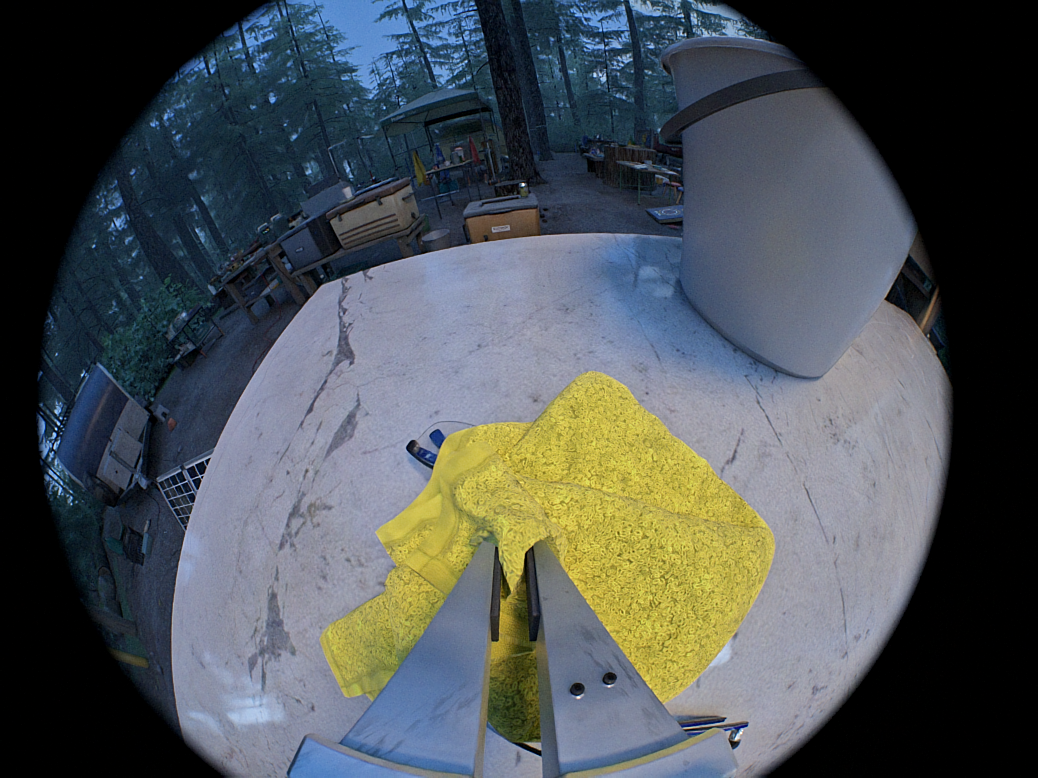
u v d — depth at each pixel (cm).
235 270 217.7
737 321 16.5
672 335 20.2
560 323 23.2
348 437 20.0
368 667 8.4
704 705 5.3
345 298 36.5
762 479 11.8
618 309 23.2
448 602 5.5
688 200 16.1
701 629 5.9
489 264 32.7
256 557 14.5
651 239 32.2
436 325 26.4
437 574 8.6
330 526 15.7
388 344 26.2
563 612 5.1
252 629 10.7
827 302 8.4
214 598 11.9
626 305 23.4
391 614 8.1
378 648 8.7
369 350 26.3
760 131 5.1
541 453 11.8
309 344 30.7
